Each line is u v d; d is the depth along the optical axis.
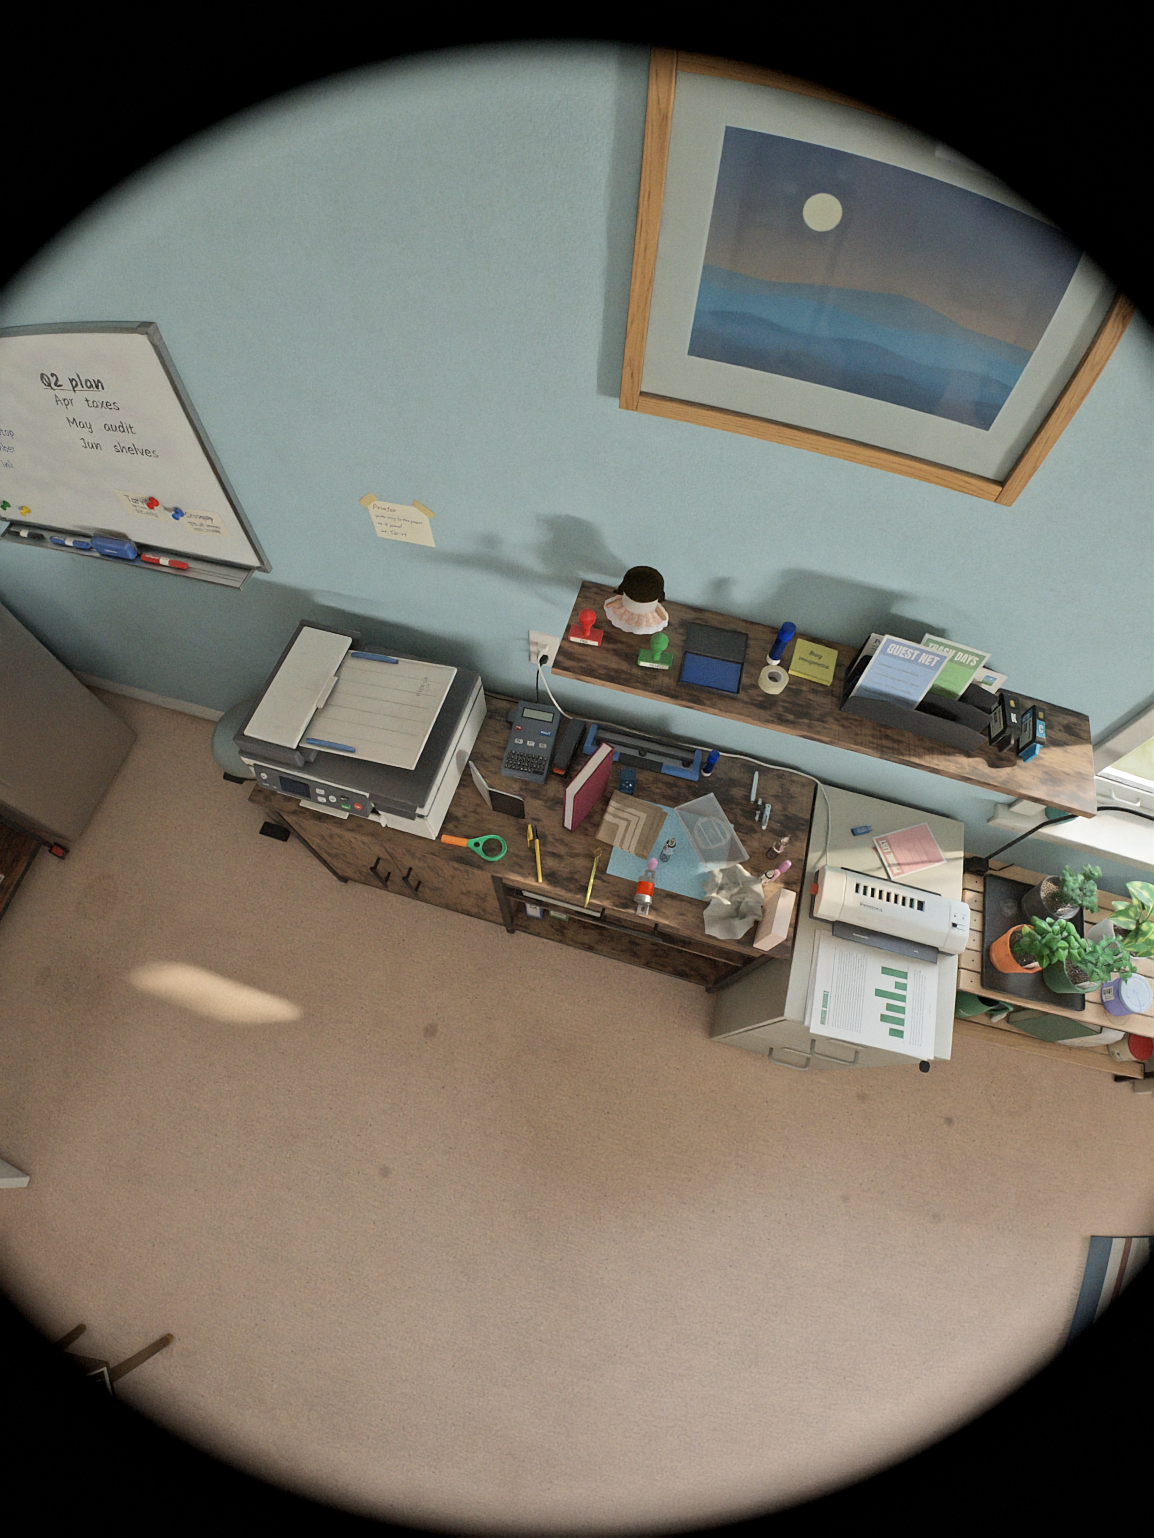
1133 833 1.444
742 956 1.692
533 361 0.876
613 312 0.783
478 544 1.238
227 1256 1.729
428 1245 1.766
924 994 1.380
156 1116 1.885
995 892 1.586
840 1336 1.663
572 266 0.744
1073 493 0.792
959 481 0.817
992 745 1.099
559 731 1.629
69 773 2.110
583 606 1.213
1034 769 1.084
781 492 0.951
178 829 2.287
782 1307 1.701
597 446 0.974
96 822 2.292
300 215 0.753
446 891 1.874
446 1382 1.612
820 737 1.105
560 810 1.538
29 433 1.242
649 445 0.947
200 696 2.328
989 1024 1.906
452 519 1.198
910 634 1.117
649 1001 2.068
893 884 1.425
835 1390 1.597
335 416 1.051
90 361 1.032
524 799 1.549
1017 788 1.068
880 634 1.140
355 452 1.113
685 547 1.101
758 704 1.128
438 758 1.378
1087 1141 1.871
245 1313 1.665
